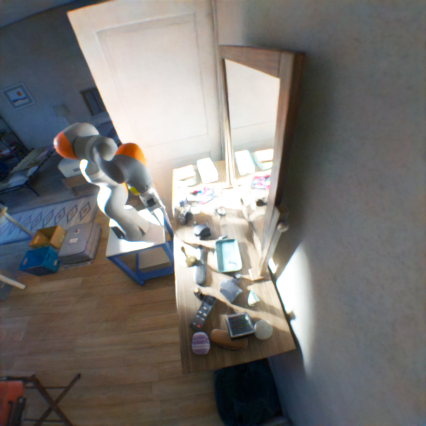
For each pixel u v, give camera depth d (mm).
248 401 999
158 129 1431
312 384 552
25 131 3556
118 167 607
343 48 243
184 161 1718
